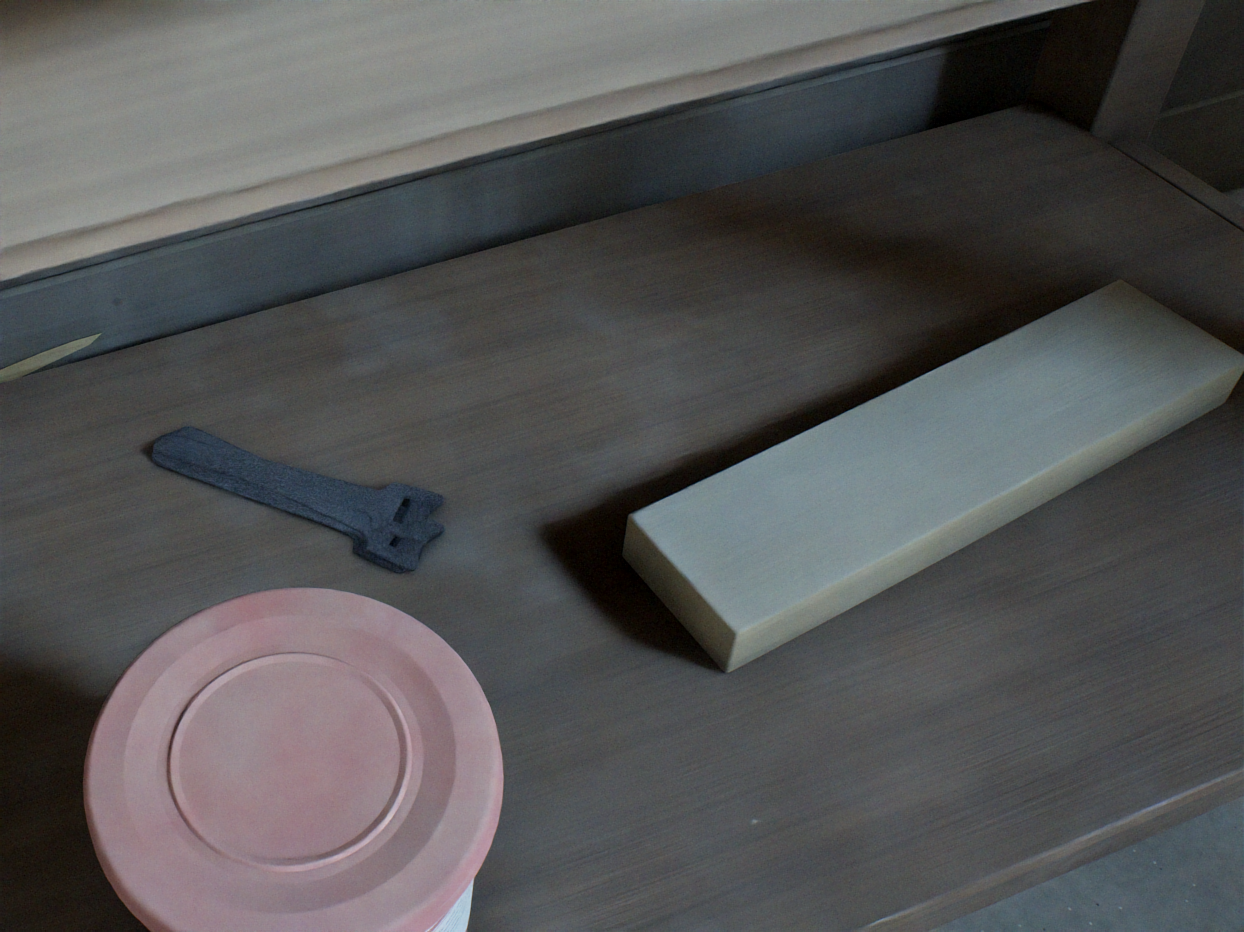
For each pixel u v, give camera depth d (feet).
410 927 1.267
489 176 2.934
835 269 2.630
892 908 1.609
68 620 2.181
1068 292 2.478
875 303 2.531
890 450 2.071
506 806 1.808
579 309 2.639
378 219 2.928
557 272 2.744
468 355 2.574
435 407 2.470
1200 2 2.705
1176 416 2.113
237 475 2.374
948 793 1.720
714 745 1.834
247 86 0.460
